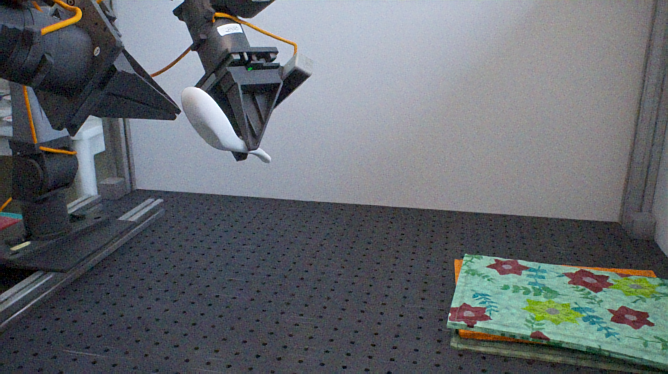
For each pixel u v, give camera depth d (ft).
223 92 2.318
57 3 1.771
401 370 2.165
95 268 2.976
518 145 3.549
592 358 2.210
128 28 3.843
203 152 4.000
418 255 3.116
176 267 2.985
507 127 3.531
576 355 2.222
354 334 2.394
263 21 3.644
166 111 1.941
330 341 2.367
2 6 1.459
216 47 2.253
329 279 2.856
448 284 2.805
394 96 3.616
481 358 2.249
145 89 1.811
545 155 3.534
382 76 3.594
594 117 3.412
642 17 3.205
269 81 2.270
